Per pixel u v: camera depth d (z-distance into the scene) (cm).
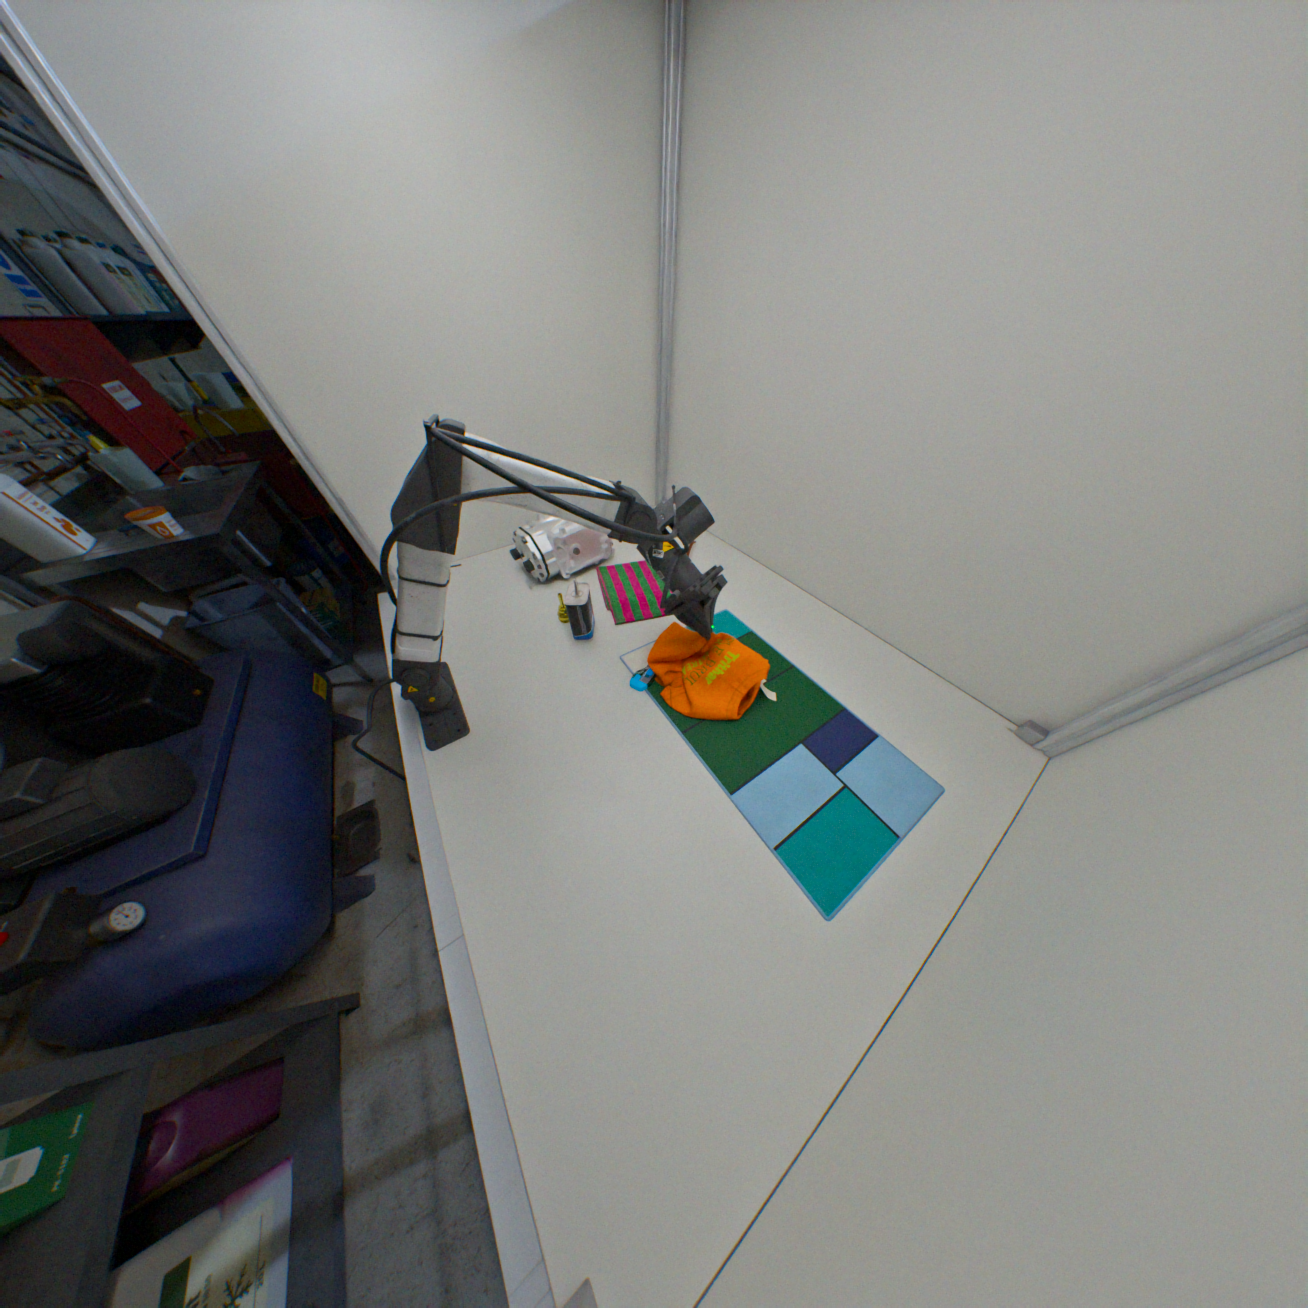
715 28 49.2
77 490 119.1
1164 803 29.3
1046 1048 20.7
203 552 123.9
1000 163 34.9
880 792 48.8
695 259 69.0
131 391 155.1
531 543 74.8
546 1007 33.1
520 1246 24.0
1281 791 22.5
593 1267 23.4
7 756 68.9
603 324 75.5
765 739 54.8
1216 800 25.7
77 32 31.9
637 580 83.2
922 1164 20.3
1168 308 30.9
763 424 73.4
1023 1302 13.4
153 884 67.4
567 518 40.3
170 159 38.5
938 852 43.4
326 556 190.7
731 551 96.9
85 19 31.8
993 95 33.4
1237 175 26.0
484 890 39.9
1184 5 24.8
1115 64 27.9
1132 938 22.2
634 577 84.1
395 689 61.1
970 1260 15.5
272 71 38.5
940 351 45.5
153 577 120.4
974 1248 15.7
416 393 65.5
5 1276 37.8
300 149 42.7
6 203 143.5
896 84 38.1
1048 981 24.1
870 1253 18.4
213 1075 75.2
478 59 45.6
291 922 77.5
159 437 159.3
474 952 35.9
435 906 38.9
